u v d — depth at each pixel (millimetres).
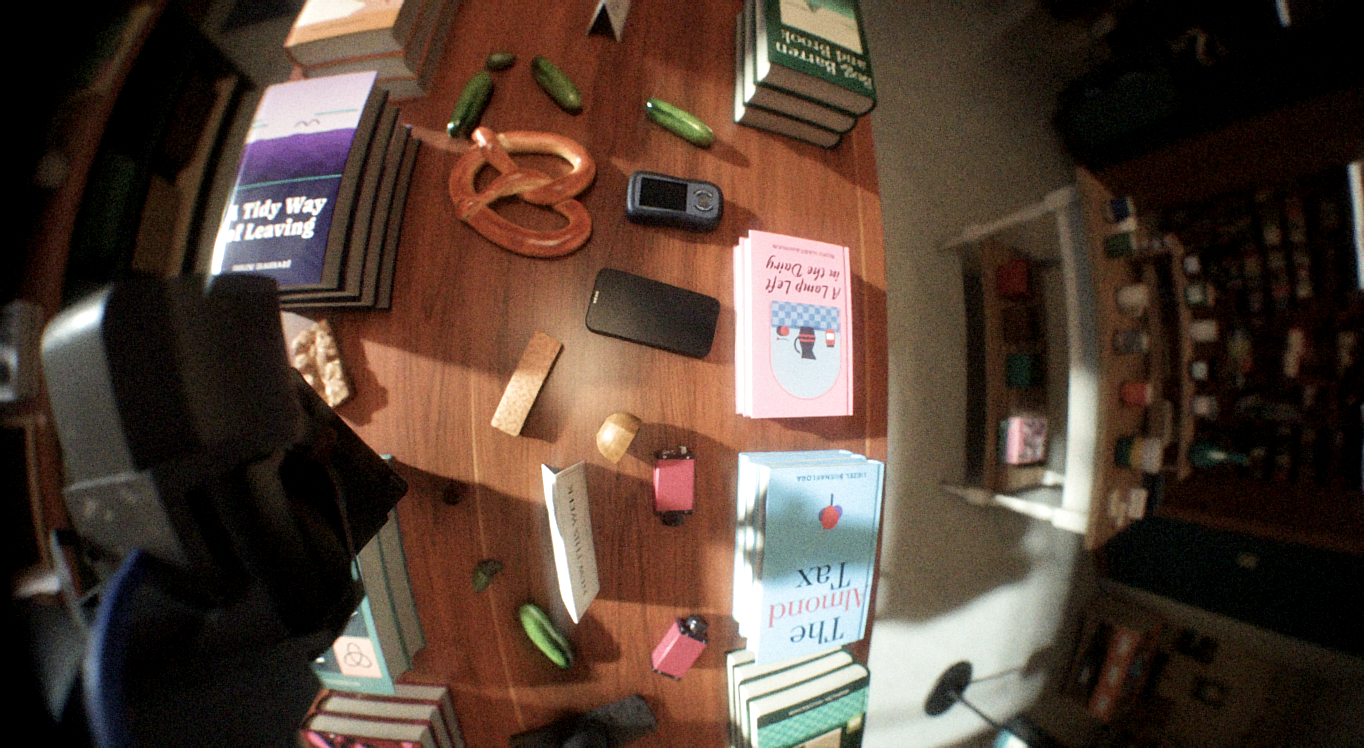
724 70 430
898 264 1485
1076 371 1010
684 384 428
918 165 1535
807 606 386
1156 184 1664
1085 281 953
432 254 328
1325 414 1974
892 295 1474
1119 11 2894
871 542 412
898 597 1548
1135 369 983
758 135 450
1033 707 2259
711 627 446
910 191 1514
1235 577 1253
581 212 363
